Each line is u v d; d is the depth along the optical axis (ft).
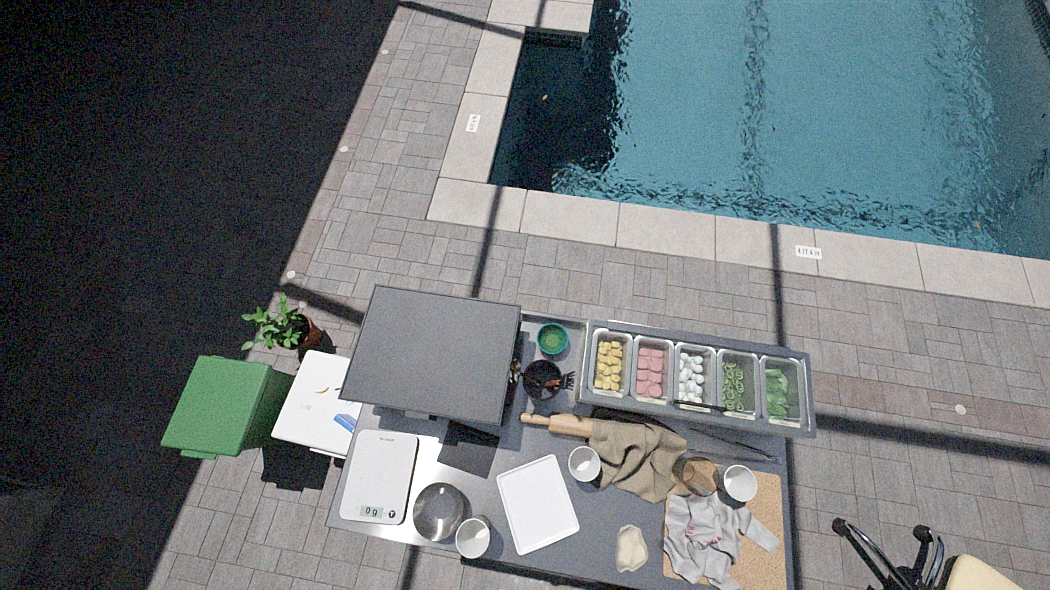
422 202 7.779
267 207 7.760
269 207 7.760
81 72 9.115
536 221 7.607
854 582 5.486
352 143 8.319
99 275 7.251
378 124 8.500
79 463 6.099
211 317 6.947
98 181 8.008
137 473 6.044
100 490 5.963
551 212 7.677
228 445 4.722
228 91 8.873
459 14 9.748
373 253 7.379
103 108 8.714
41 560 5.642
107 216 7.707
